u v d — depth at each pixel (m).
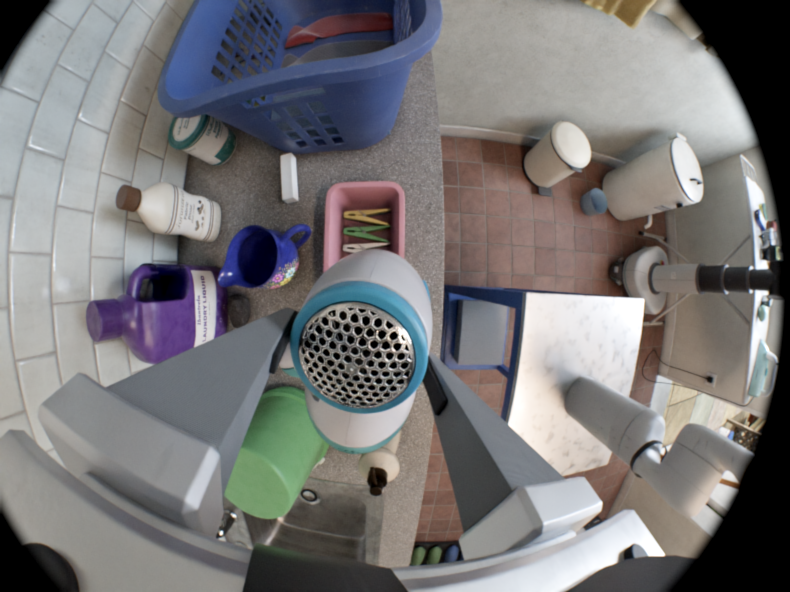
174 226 0.366
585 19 0.350
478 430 0.061
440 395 0.082
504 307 1.055
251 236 0.406
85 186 0.251
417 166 0.443
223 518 0.486
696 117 0.392
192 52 0.239
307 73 0.190
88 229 0.272
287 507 0.289
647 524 0.728
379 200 0.436
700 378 0.712
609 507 1.181
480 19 0.507
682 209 0.892
